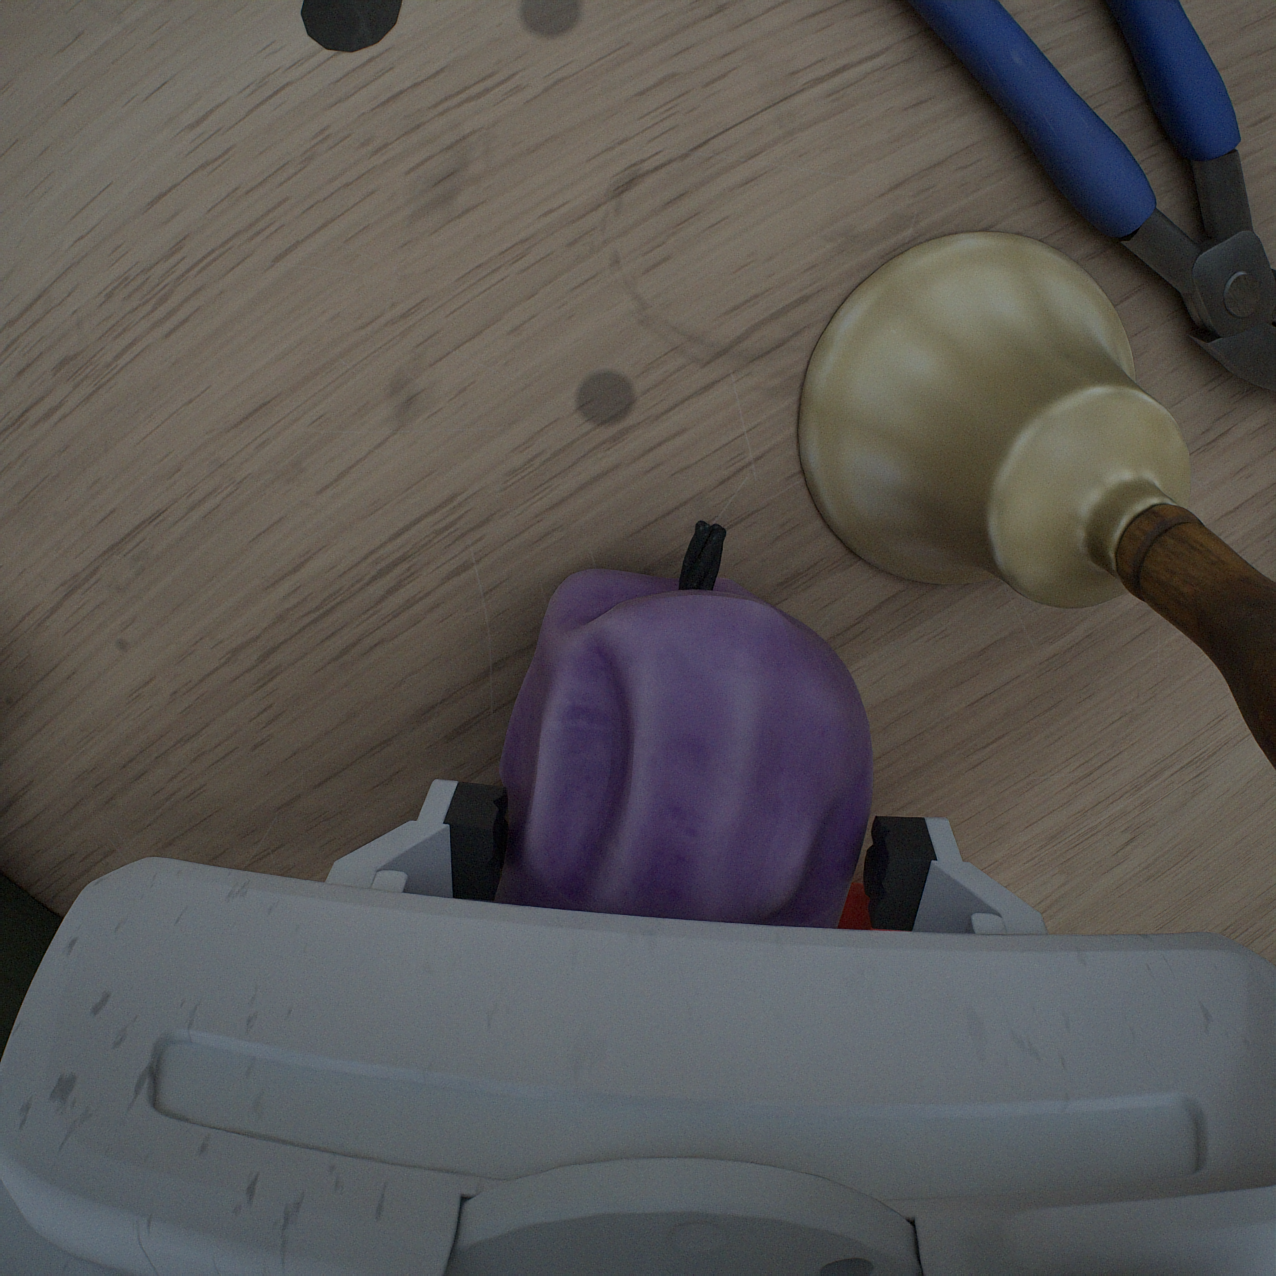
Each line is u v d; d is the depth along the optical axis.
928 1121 0.126
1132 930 0.330
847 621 0.244
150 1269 0.098
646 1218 0.097
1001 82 0.173
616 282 0.195
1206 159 0.185
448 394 0.200
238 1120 0.116
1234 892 0.334
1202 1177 0.110
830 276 0.201
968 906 0.182
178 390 0.189
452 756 0.243
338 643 0.223
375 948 0.145
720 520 0.225
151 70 0.155
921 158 0.191
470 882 0.196
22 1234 0.101
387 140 0.173
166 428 0.192
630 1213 0.096
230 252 0.177
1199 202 0.203
